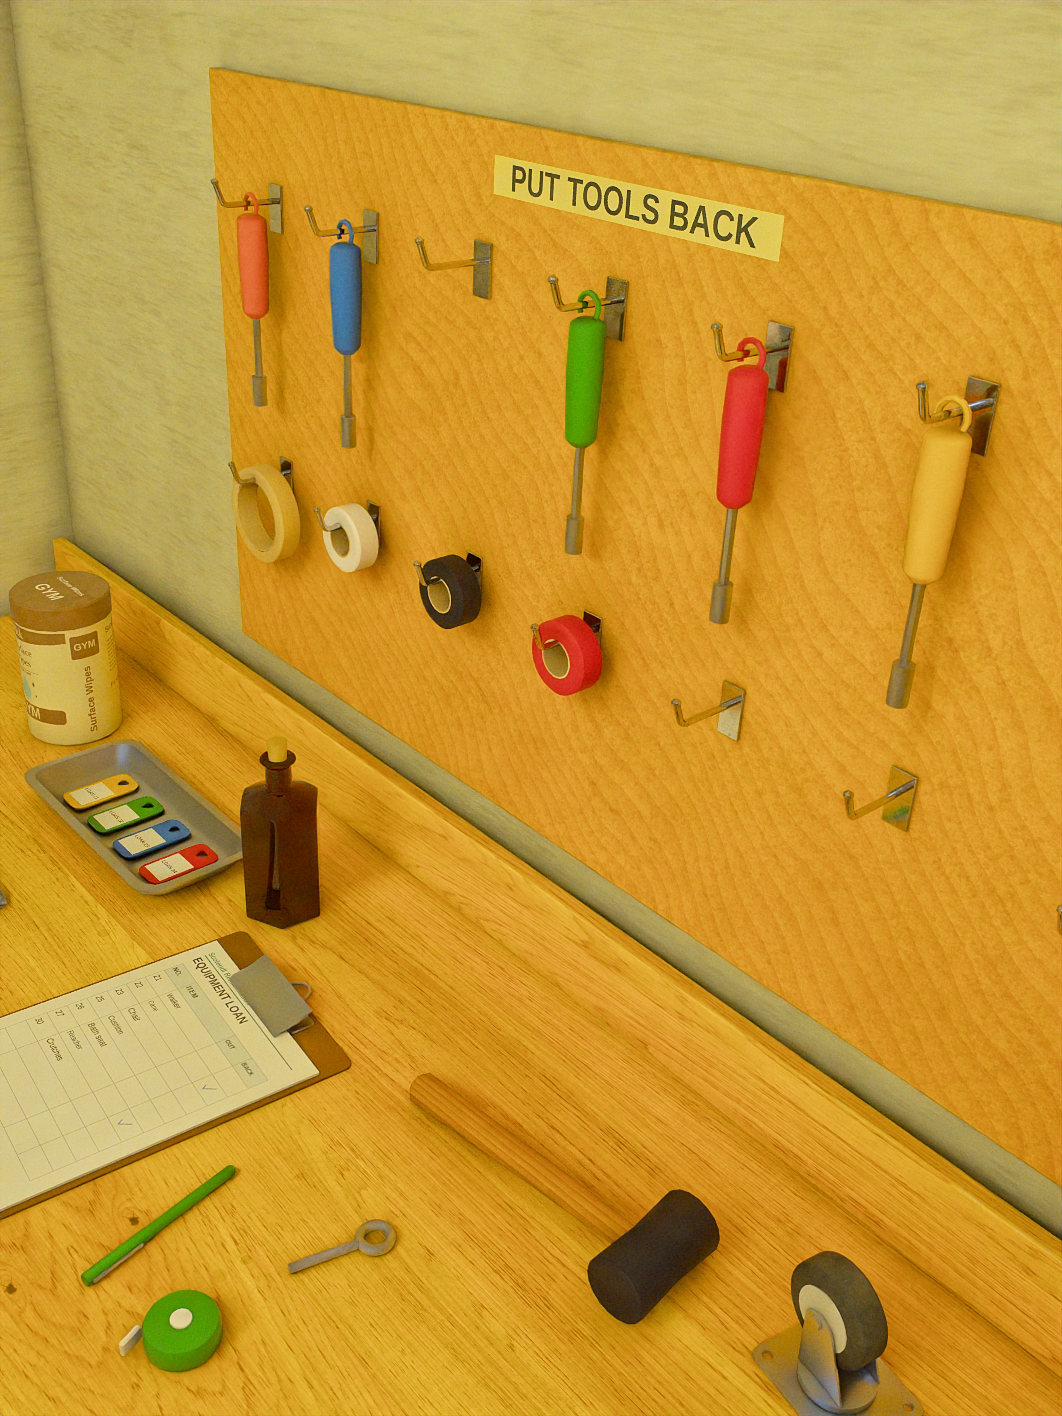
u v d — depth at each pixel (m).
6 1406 0.946
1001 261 0.821
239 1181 1.124
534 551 1.228
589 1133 1.186
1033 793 0.911
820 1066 1.161
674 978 1.215
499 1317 1.024
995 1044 0.995
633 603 1.150
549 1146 1.171
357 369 1.353
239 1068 1.226
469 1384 0.976
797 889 1.101
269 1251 1.066
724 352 0.921
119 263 1.694
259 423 1.524
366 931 1.411
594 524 1.158
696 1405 0.970
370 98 1.220
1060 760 0.888
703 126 0.974
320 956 1.374
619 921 1.314
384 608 1.440
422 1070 1.243
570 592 1.207
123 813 1.562
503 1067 1.251
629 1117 1.205
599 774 1.250
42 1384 0.961
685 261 1.003
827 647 1.007
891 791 0.985
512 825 1.403
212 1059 1.235
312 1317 1.017
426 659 1.408
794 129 0.919
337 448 1.420
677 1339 1.015
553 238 1.098
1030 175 0.808
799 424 0.968
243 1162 1.141
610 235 1.051
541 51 1.069
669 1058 1.244
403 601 1.410
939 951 1.010
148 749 1.700
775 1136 1.164
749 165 0.950
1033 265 0.807
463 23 1.125
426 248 1.220
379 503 1.391
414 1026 1.292
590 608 1.193
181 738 1.727
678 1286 1.055
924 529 0.864
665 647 1.136
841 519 0.964
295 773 1.636
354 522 1.363
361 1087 1.221
